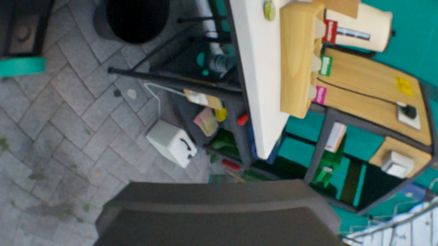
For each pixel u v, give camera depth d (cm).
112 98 70.5
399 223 152.2
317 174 87.9
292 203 6.9
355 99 46.0
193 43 88.2
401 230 154.6
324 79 52.7
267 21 19.0
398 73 50.5
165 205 6.3
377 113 41.9
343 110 45.9
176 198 6.9
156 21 55.4
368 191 81.3
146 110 91.1
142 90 84.5
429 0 29.1
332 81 51.7
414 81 47.0
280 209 6.7
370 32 33.9
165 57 89.0
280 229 5.4
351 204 88.9
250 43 18.4
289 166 118.3
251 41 18.2
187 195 7.3
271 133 35.7
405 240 138.9
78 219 64.3
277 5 19.6
